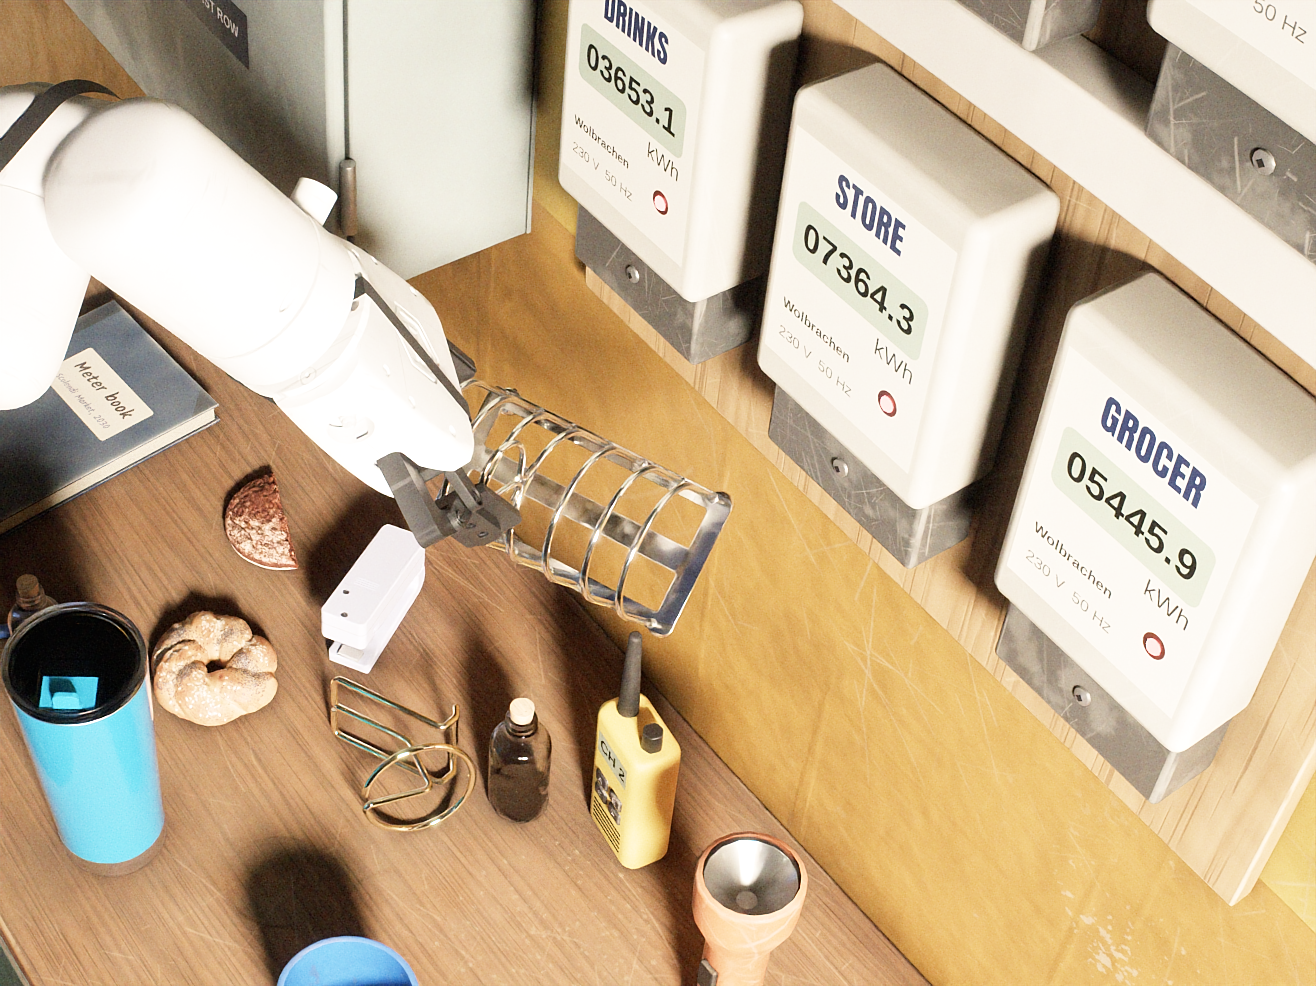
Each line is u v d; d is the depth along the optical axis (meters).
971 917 1.173
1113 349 0.780
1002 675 1.023
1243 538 0.757
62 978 1.179
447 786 1.316
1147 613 0.823
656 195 1.006
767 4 0.925
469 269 1.376
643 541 1.052
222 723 1.323
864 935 1.264
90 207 0.749
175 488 1.480
